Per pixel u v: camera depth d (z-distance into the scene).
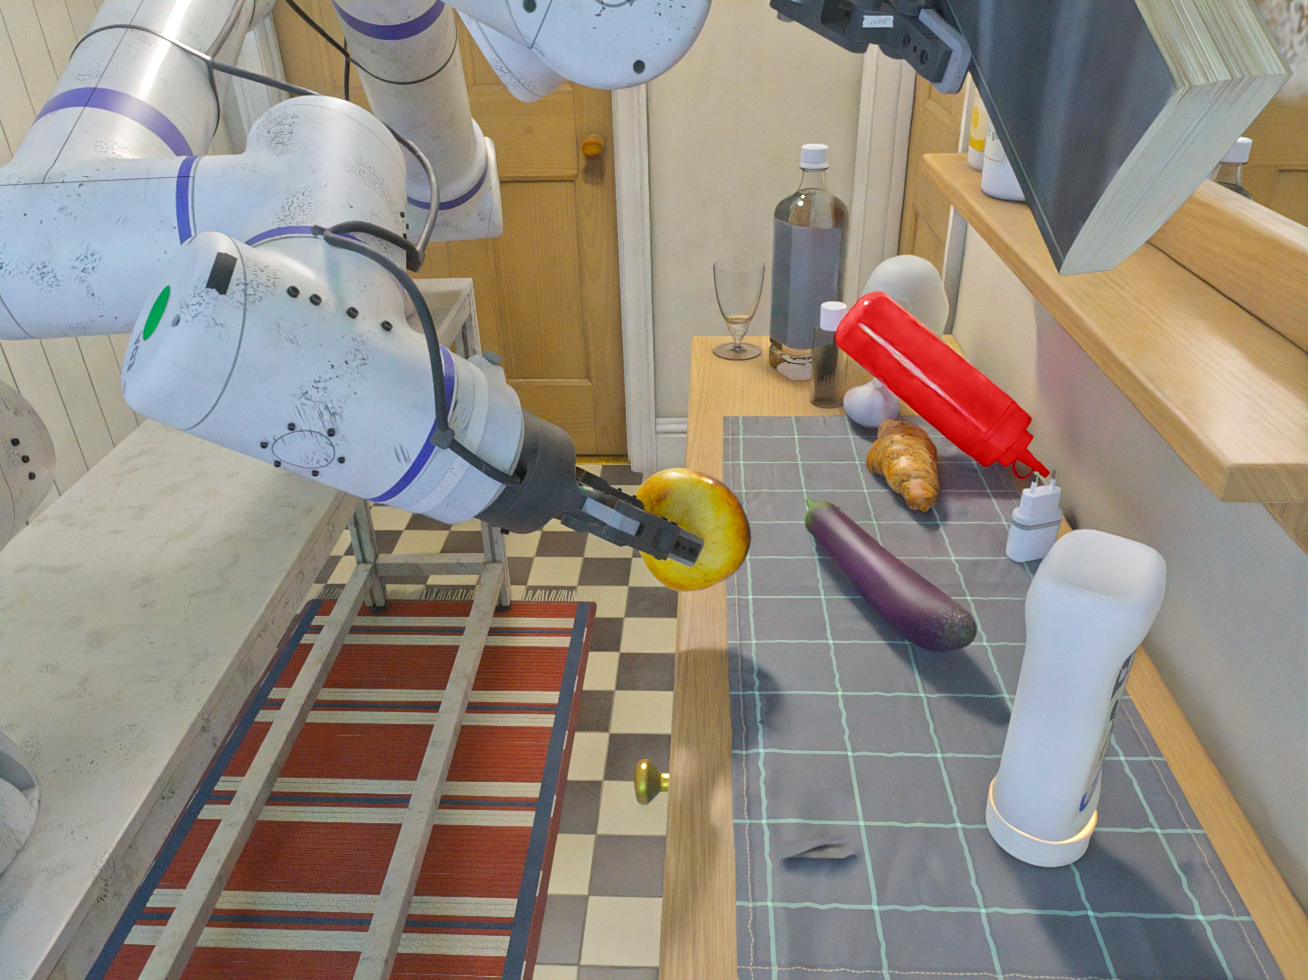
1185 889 0.536
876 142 2.119
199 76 0.689
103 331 0.572
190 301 0.440
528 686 1.944
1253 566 0.624
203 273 0.445
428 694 1.930
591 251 2.509
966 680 0.691
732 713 0.667
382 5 0.999
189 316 0.438
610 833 1.629
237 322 0.448
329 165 0.555
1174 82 0.282
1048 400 1.004
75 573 0.973
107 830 0.686
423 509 0.555
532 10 0.440
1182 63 0.285
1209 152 0.322
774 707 0.669
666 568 0.697
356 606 1.990
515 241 2.516
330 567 2.350
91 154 0.562
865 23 0.427
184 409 0.458
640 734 1.830
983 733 0.645
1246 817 0.581
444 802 1.685
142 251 0.534
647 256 2.403
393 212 0.577
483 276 2.558
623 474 2.723
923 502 0.870
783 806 0.593
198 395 0.453
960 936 0.515
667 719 1.863
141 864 0.712
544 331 2.639
